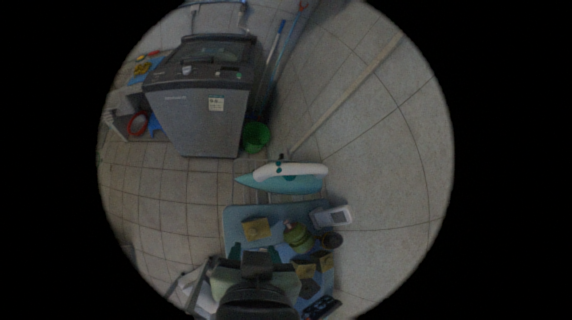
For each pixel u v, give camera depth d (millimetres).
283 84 1045
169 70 375
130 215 652
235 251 165
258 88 1160
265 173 328
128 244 471
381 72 255
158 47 500
